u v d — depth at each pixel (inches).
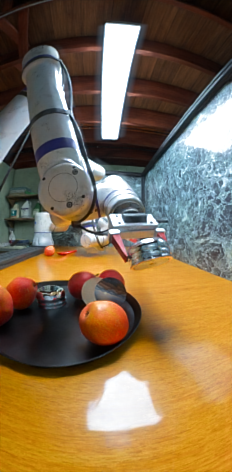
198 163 26.85
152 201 57.35
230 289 16.18
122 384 5.02
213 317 10.63
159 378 5.35
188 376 5.24
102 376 5.45
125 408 3.64
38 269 24.21
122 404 3.85
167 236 43.63
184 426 2.49
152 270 27.23
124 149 80.56
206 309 12.15
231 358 5.76
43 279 19.34
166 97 34.64
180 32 12.69
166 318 11.27
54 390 4.03
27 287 10.43
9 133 13.38
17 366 4.70
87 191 9.69
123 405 3.80
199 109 22.38
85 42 14.81
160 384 4.96
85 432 2.25
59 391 4.05
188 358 6.56
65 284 17.76
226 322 9.55
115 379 5.32
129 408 3.65
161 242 9.39
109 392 4.49
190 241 31.33
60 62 8.82
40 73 7.89
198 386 4.47
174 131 32.36
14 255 27.20
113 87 28.64
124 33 11.38
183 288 17.94
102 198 15.54
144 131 60.30
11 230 79.16
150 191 59.70
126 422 2.93
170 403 3.78
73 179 9.36
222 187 20.98
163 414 3.25
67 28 10.28
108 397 4.19
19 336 7.09
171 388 4.64
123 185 15.86
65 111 9.67
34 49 6.32
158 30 13.18
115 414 3.31
